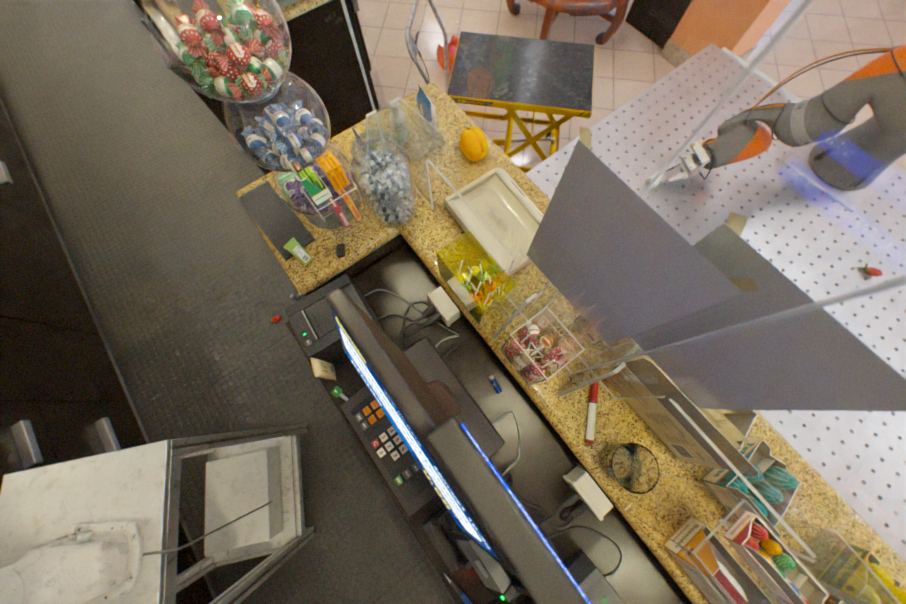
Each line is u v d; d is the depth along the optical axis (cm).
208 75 53.7
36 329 144.2
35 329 143.8
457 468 31.3
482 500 30.5
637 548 78.5
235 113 142.4
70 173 215.2
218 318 184.9
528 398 89.0
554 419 78.4
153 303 187.9
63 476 84.3
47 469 84.8
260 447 150.9
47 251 176.5
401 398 38.1
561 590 28.5
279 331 182.5
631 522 72.6
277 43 55.4
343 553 150.9
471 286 85.8
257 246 198.4
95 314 186.1
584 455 75.9
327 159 65.6
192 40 49.2
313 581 147.7
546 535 78.8
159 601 76.6
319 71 150.2
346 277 85.5
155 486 83.5
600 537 79.2
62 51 248.9
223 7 122.0
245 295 189.0
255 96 57.7
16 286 148.7
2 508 82.2
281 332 182.3
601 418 78.0
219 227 202.5
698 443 63.9
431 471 44.0
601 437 76.7
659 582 76.4
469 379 90.6
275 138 68.9
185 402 171.4
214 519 133.6
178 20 49.9
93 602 75.6
